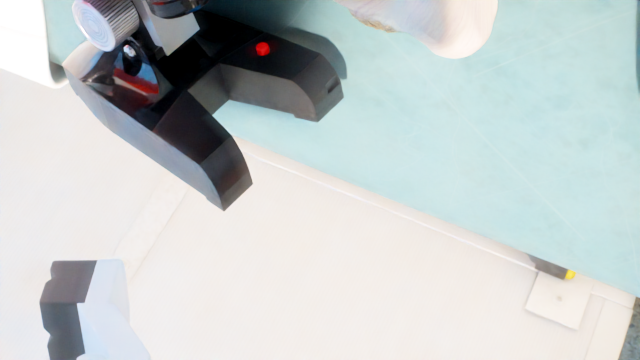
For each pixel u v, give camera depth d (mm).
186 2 456
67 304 249
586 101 484
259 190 1608
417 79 512
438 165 544
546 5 458
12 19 585
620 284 553
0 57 608
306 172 1630
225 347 1464
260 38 511
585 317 1538
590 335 1523
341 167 572
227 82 511
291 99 501
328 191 1619
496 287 1553
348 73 525
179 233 1555
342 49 517
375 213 1605
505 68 489
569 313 1533
